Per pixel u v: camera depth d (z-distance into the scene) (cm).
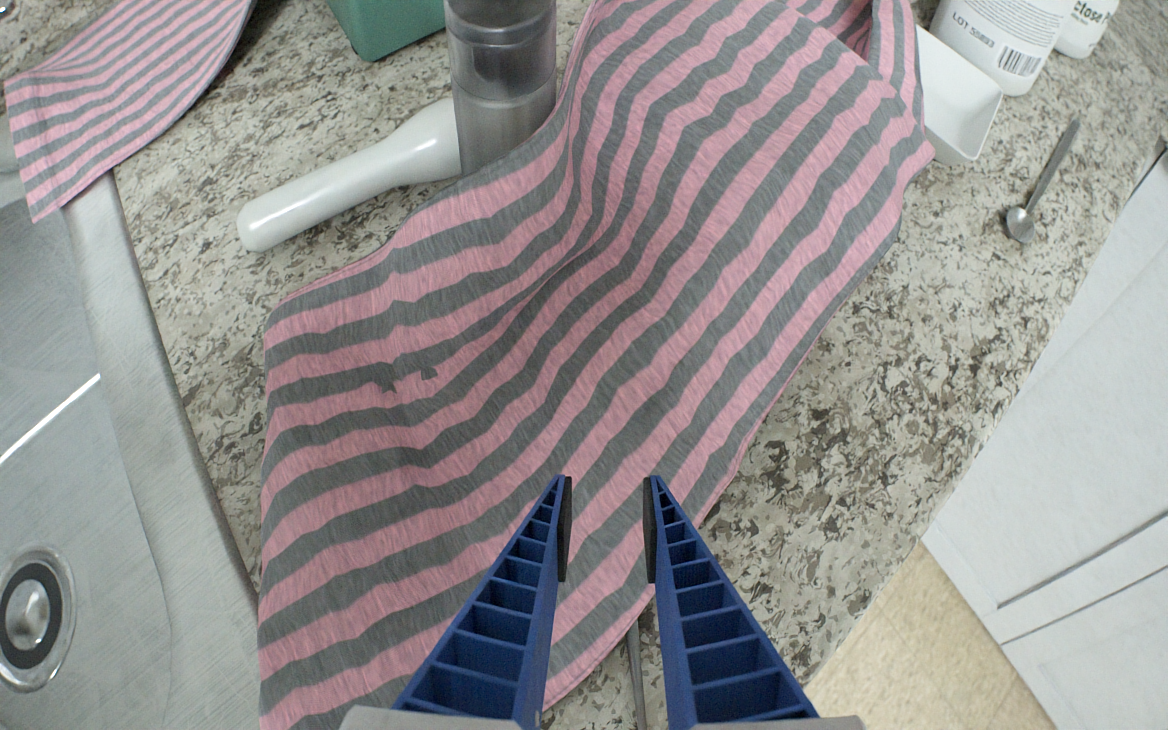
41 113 32.5
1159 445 61.0
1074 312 65.1
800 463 27.3
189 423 26.7
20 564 38.1
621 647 23.9
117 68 36.6
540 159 22.2
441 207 23.6
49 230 35.1
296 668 20.7
